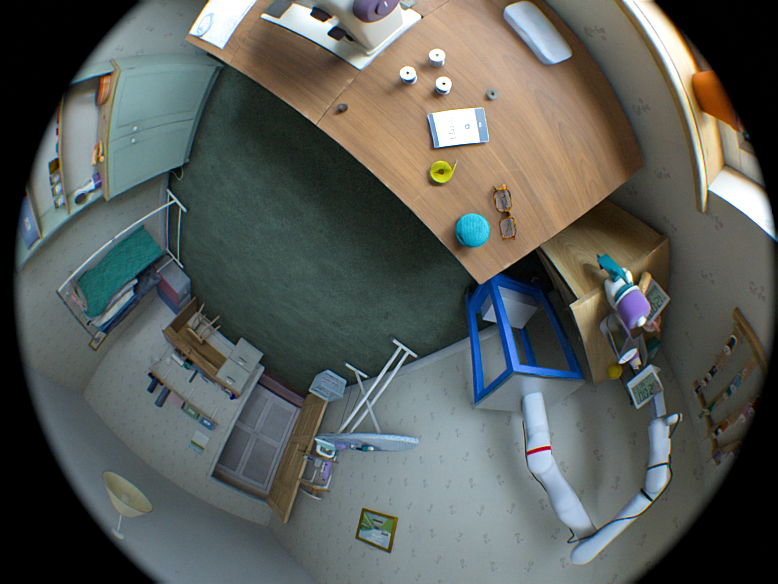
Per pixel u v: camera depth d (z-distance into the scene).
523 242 0.464
